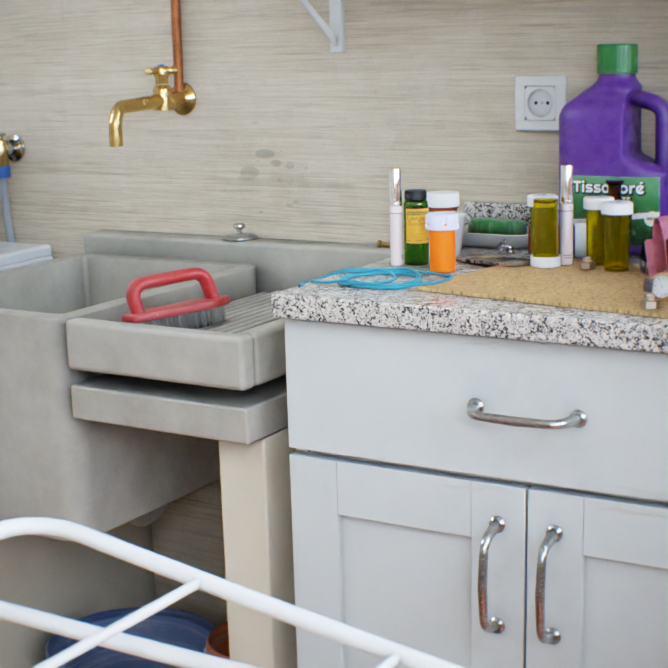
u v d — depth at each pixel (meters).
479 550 1.690
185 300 2.185
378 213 2.299
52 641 2.436
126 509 2.112
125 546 0.705
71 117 2.606
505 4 2.111
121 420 1.933
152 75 2.488
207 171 2.464
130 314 1.963
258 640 1.928
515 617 1.681
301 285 1.797
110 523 2.083
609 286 1.701
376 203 2.298
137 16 2.480
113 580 2.606
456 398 1.667
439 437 1.689
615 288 1.687
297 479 1.814
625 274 1.780
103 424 2.047
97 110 2.570
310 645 1.856
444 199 2.010
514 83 2.129
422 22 2.190
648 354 1.528
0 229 2.758
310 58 2.310
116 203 2.588
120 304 2.053
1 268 2.509
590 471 1.592
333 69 2.291
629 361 1.542
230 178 2.441
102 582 2.579
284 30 2.326
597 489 1.592
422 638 1.768
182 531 2.658
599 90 1.936
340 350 1.740
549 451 1.615
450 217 1.841
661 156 1.933
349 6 2.252
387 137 2.263
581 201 1.969
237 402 1.850
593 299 1.624
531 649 1.678
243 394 1.890
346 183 2.320
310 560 1.828
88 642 0.612
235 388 1.814
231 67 2.396
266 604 0.662
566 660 1.655
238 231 2.408
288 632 1.949
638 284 1.709
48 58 2.609
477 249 2.049
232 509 1.906
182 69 2.437
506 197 2.173
